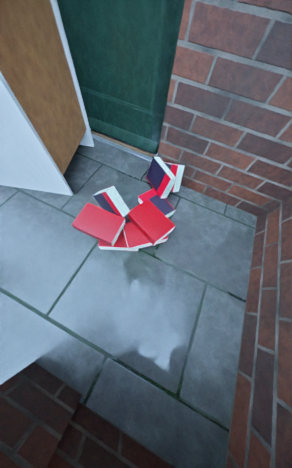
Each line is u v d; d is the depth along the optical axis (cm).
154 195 77.9
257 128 51.2
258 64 40.0
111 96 82.1
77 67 77.6
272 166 58.8
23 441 28.3
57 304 55.8
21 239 65.8
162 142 71.2
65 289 58.4
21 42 41.2
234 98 47.5
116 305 57.4
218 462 41.9
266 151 55.5
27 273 59.8
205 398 47.6
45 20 48.0
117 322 54.9
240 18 35.6
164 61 60.7
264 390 40.9
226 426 45.2
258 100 45.5
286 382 37.1
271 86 42.1
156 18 52.9
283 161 55.8
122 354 50.8
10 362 47.5
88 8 58.3
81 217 58.1
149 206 63.3
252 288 61.8
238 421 43.6
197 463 41.5
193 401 47.1
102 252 66.3
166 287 61.9
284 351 40.5
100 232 56.5
